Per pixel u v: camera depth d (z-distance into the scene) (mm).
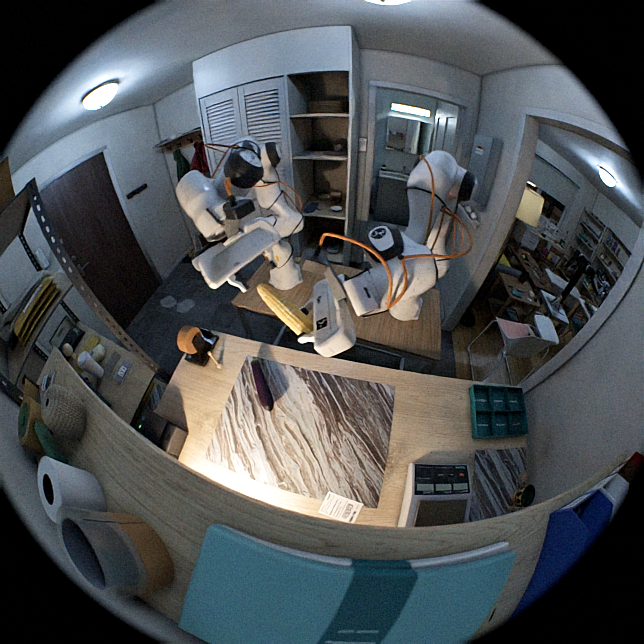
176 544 111
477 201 1205
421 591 63
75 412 160
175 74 734
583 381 334
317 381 764
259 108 1062
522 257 2185
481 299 2246
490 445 546
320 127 1526
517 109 457
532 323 1830
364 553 120
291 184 1530
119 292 1899
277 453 604
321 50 630
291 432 649
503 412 607
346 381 760
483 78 593
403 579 77
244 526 139
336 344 400
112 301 1814
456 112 1091
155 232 2246
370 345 955
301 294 1119
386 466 565
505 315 1763
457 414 646
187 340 716
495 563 57
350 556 119
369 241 413
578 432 282
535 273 1978
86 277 1394
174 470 168
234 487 526
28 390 143
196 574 75
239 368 801
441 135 1601
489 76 505
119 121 966
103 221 1426
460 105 956
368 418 671
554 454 362
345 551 124
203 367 801
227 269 427
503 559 56
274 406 706
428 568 86
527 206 906
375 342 925
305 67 757
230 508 150
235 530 132
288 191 1584
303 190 1762
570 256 2451
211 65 701
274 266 489
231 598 64
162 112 1359
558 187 1765
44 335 912
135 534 86
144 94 825
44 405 117
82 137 650
